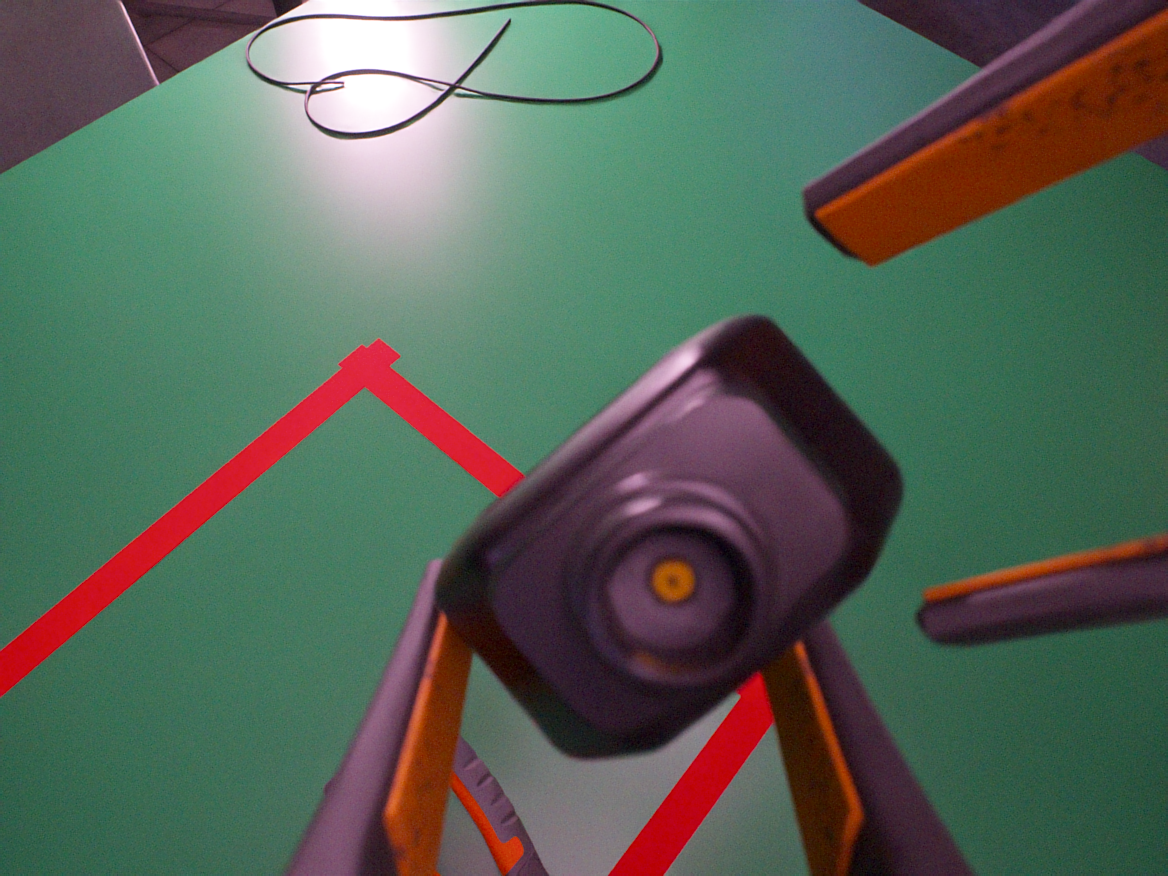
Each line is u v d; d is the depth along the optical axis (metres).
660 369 0.070
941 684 0.443
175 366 0.505
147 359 0.506
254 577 0.445
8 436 0.474
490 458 0.489
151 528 0.454
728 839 0.399
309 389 0.504
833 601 0.066
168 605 0.434
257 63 0.642
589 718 0.060
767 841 0.400
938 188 0.081
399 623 0.438
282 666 0.423
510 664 0.075
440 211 0.580
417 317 0.535
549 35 0.682
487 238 0.571
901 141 0.077
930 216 0.085
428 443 0.491
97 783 0.391
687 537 0.052
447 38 0.671
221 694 0.415
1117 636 0.463
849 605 0.461
